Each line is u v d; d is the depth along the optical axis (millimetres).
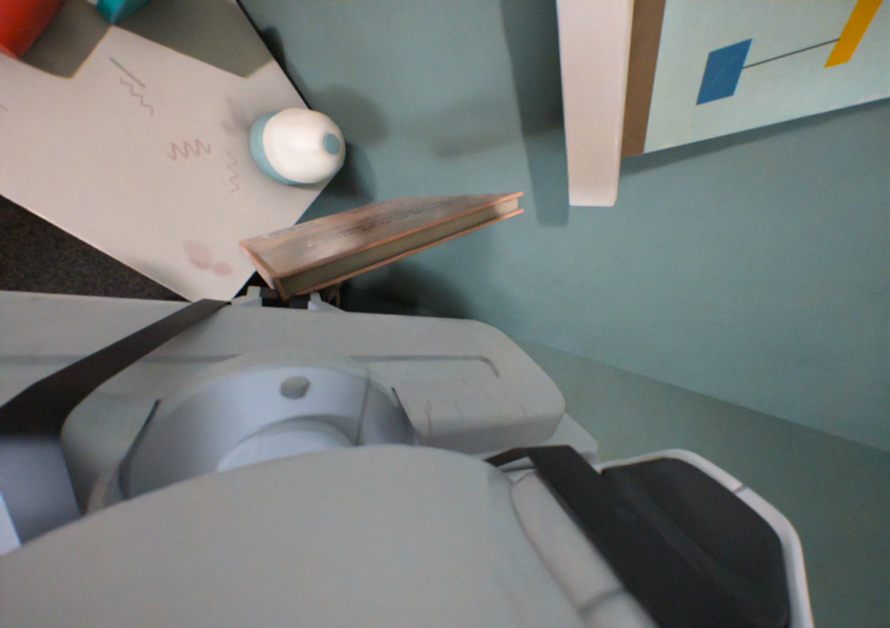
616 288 507
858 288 321
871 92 195
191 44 367
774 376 493
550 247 504
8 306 81
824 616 455
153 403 63
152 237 388
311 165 398
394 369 102
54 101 305
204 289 446
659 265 425
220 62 391
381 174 568
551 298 629
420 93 388
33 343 71
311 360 67
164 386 72
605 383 731
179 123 378
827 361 418
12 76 284
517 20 277
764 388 530
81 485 51
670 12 184
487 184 459
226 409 63
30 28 267
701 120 226
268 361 64
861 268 305
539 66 299
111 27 319
